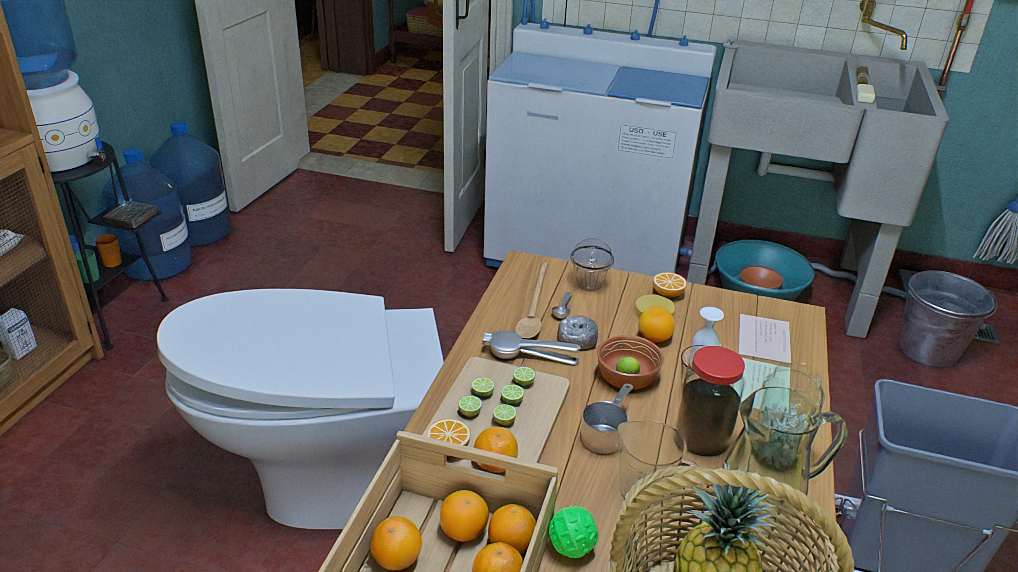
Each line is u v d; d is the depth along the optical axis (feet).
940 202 10.868
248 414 6.158
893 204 9.004
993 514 6.369
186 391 6.314
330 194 12.744
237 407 6.186
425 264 11.149
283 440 6.330
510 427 4.863
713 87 10.916
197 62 11.824
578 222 10.291
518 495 4.232
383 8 17.497
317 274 10.836
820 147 8.904
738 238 11.910
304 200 12.545
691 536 3.701
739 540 3.634
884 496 6.590
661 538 4.096
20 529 7.230
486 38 11.321
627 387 5.205
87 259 9.113
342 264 11.065
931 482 6.378
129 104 10.646
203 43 10.777
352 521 3.808
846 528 7.213
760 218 11.683
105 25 9.999
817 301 10.778
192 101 11.877
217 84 11.060
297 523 7.333
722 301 6.182
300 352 6.489
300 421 6.218
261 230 11.737
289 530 7.334
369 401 6.246
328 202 12.521
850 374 9.524
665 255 10.190
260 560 7.056
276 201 12.482
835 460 8.344
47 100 8.151
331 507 7.208
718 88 8.961
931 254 11.264
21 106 7.598
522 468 4.122
